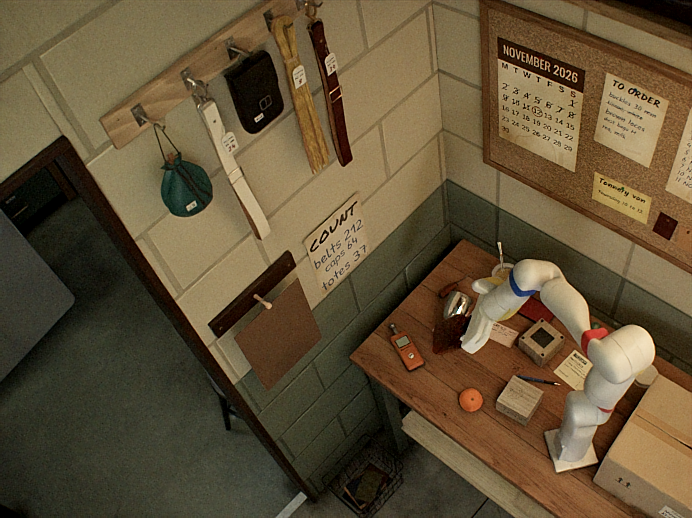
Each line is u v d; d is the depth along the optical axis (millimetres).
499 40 1544
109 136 1122
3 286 3109
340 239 1859
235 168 1335
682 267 1599
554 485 1782
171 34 1129
